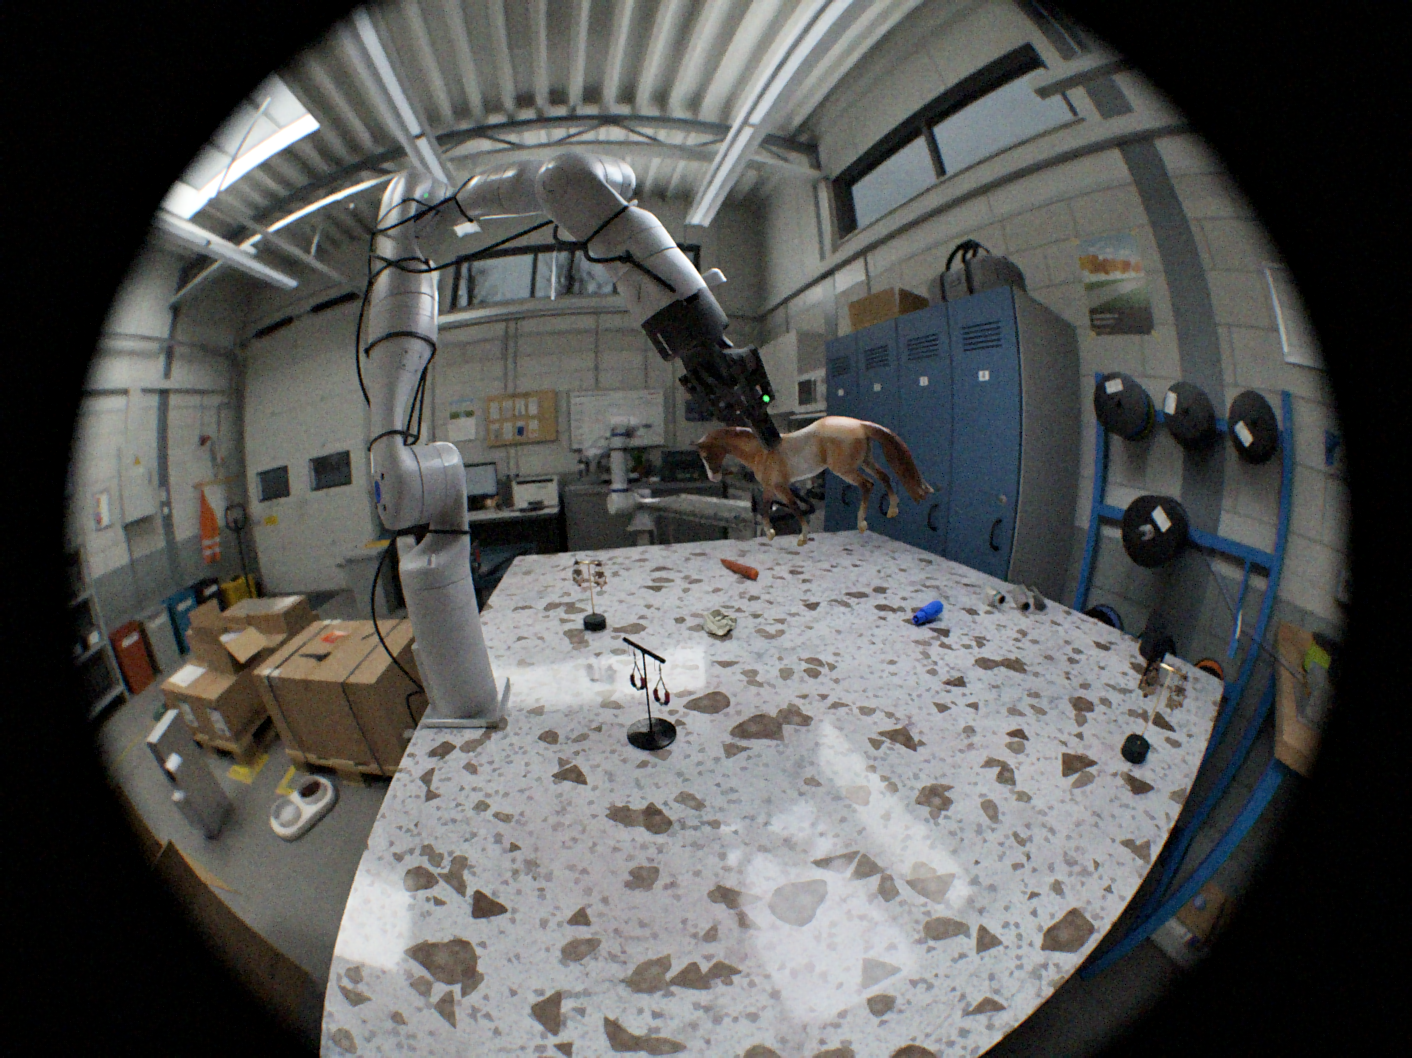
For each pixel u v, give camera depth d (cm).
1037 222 91.1
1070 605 118.1
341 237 212.6
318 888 52.7
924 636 64.7
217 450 200.1
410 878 19.7
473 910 18.9
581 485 352.3
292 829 66.3
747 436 41.0
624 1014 12.9
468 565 43.1
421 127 96.7
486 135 158.3
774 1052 9.9
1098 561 104.7
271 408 250.4
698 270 365.5
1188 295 41.3
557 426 365.8
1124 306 70.4
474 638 43.2
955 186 118.7
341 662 109.4
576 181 24.0
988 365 100.9
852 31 82.4
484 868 23.3
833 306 259.4
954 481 125.3
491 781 33.9
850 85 139.0
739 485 323.0
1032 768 30.5
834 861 25.9
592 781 36.0
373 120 92.5
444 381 322.2
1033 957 10.9
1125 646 48.1
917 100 109.3
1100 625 58.0
